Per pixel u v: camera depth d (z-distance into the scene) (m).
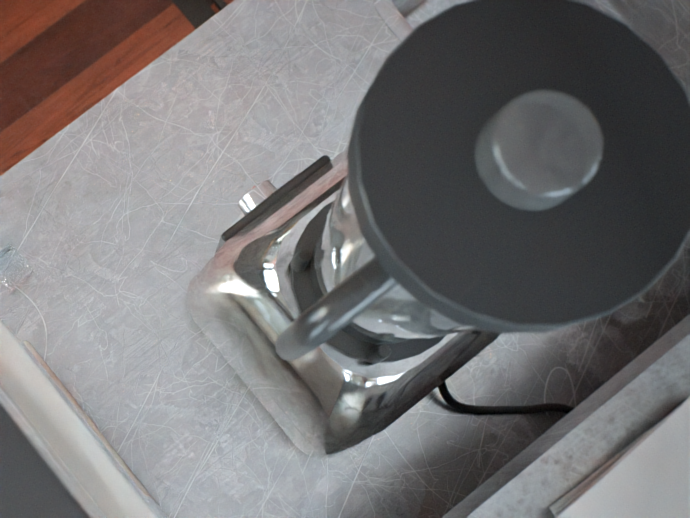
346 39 0.817
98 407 0.779
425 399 0.783
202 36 0.816
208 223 0.797
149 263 0.793
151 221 0.797
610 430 0.601
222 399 0.781
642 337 0.790
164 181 0.801
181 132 0.806
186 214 0.798
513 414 0.782
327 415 0.646
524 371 0.786
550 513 0.595
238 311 0.654
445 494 0.774
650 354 0.629
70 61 1.749
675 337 0.623
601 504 0.583
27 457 0.347
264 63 0.813
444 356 0.623
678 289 0.795
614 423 0.601
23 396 0.480
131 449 0.776
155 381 0.782
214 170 0.803
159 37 1.756
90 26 1.757
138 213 0.798
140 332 0.787
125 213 0.798
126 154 0.803
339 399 0.628
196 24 1.756
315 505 0.772
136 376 0.783
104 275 0.792
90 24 1.758
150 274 0.792
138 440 0.777
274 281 0.619
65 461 0.476
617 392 0.604
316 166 0.696
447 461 0.777
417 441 0.779
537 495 0.596
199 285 0.711
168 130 0.806
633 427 0.601
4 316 0.787
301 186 0.672
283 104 0.810
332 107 0.810
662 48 1.008
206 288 0.686
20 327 0.786
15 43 1.752
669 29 0.984
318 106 0.810
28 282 0.790
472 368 0.786
